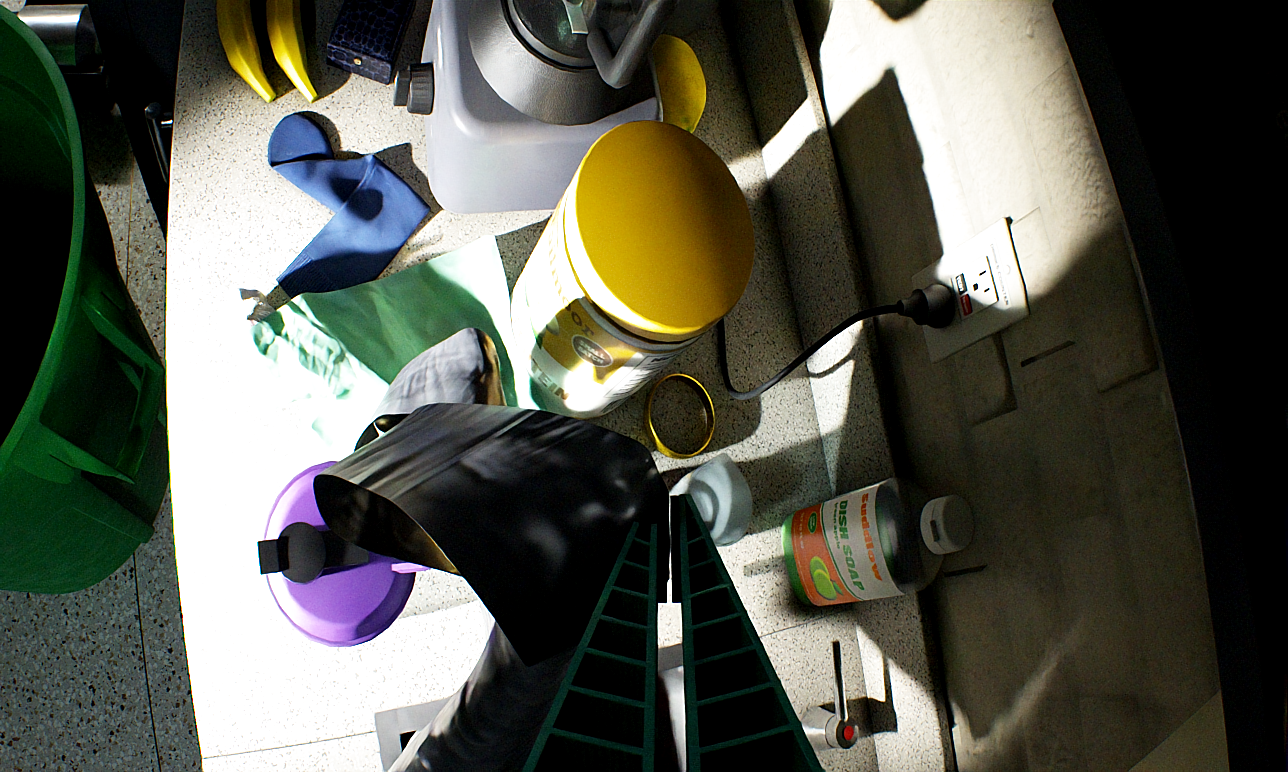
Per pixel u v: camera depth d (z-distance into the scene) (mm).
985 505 616
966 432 631
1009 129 557
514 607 161
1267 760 211
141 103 864
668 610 676
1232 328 250
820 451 781
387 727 556
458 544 171
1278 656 221
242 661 522
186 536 524
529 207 681
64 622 1134
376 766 546
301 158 625
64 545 878
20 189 930
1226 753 318
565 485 180
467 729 298
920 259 666
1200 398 238
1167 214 244
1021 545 578
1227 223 270
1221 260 258
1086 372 515
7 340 1172
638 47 452
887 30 666
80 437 776
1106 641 503
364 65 653
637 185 502
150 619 1212
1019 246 556
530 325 591
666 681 744
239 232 591
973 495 627
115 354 806
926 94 632
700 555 163
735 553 715
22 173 895
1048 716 557
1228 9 262
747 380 764
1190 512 440
